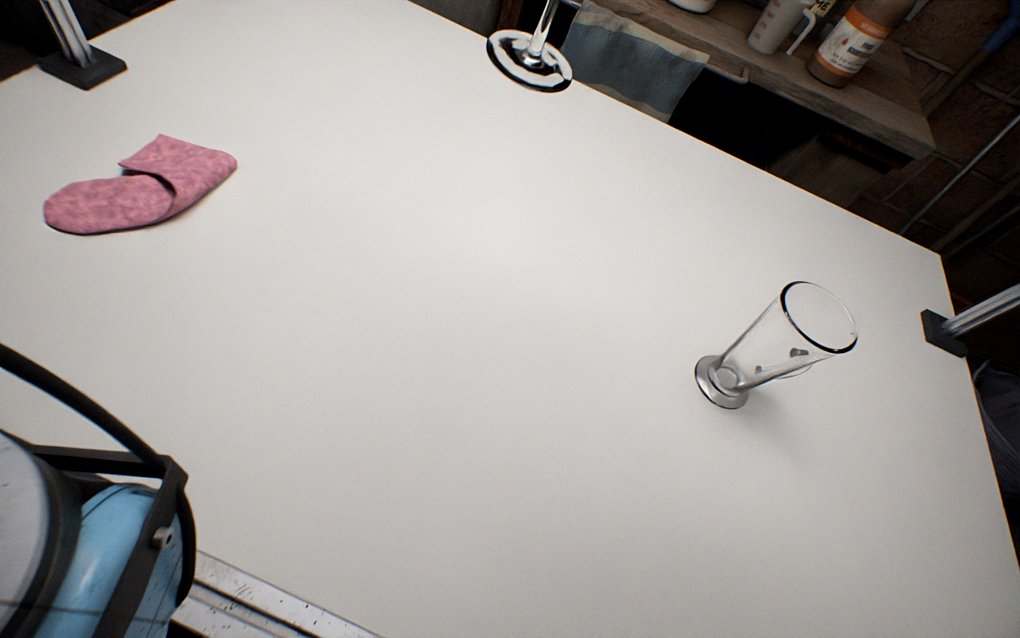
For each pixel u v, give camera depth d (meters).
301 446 0.412
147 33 0.629
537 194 0.657
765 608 0.440
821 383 0.606
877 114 1.039
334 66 0.690
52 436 0.370
